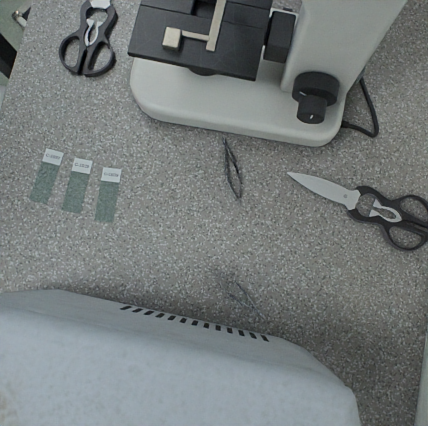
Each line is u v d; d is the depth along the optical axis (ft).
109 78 2.059
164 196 1.975
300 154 2.007
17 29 5.310
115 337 1.134
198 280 1.918
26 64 2.068
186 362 1.113
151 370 1.094
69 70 2.053
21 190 1.976
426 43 2.093
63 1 2.119
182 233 1.949
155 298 1.906
